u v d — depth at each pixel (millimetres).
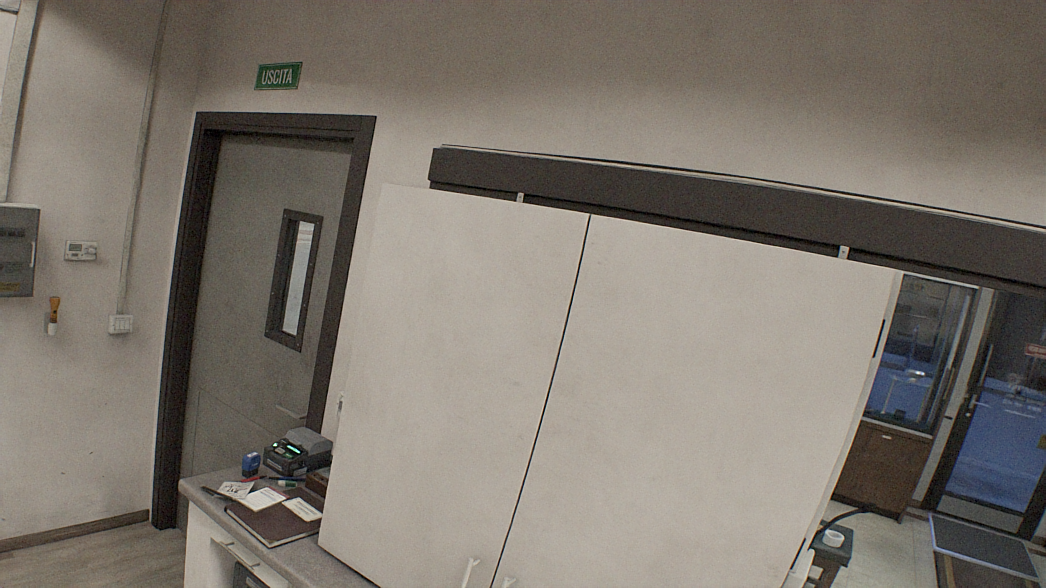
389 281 1257
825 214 1034
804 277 746
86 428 2547
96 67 2242
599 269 957
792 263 758
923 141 917
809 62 1059
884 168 970
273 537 1395
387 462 1250
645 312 904
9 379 2257
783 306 765
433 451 1171
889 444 3702
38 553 2388
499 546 1061
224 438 2541
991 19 809
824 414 718
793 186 1078
